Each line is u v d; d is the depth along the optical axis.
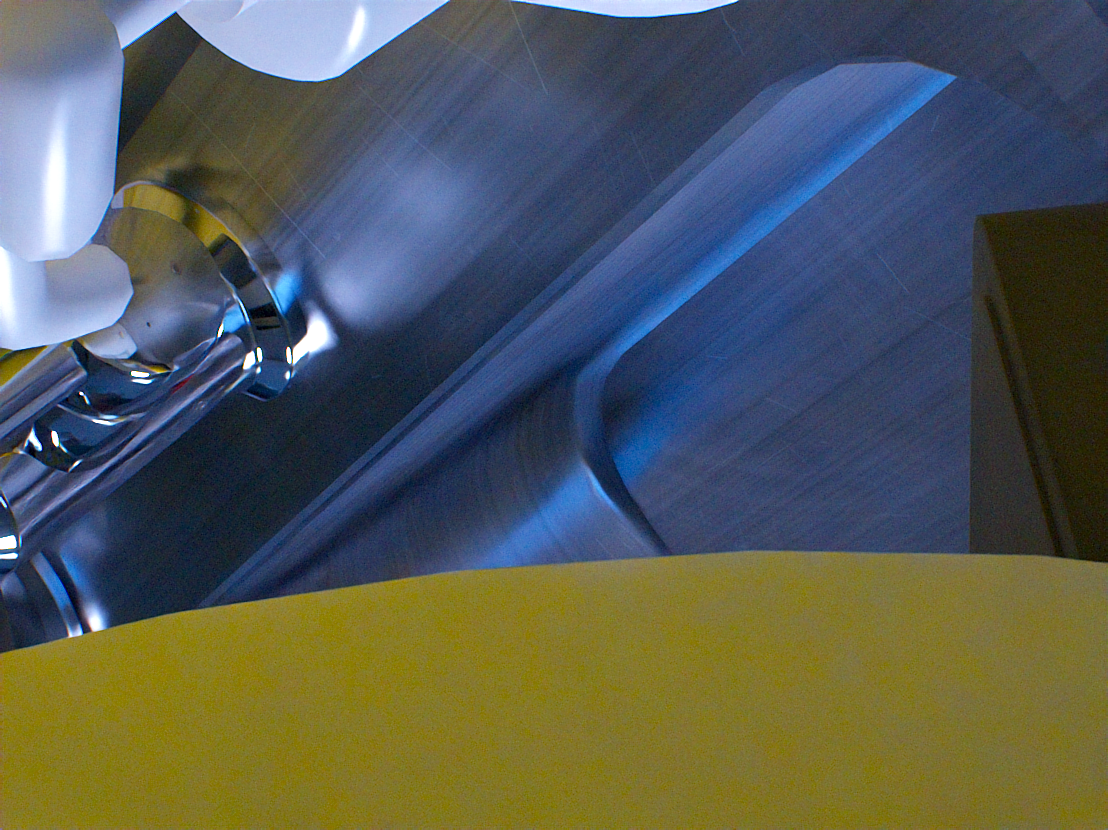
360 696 0.056
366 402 0.669
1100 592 0.059
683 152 0.550
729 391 0.889
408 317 0.639
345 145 0.619
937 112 0.769
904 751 0.054
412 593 0.059
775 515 0.908
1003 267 0.086
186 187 0.662
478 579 0.060
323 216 0.639
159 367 0.593
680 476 0.929
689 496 0.932
